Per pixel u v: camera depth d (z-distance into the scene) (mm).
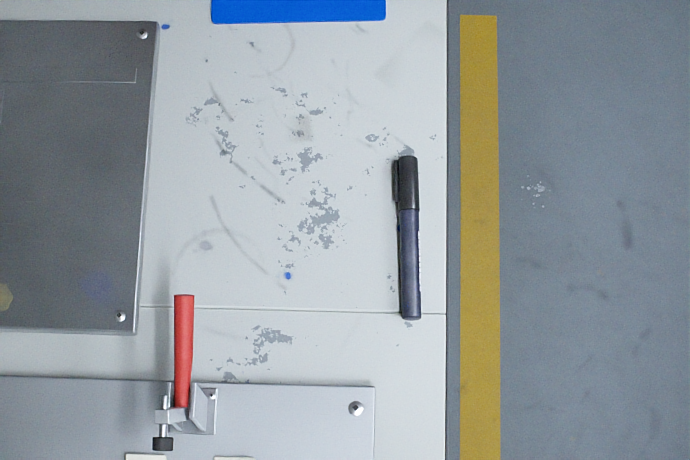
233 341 1016
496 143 2018
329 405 985
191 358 924
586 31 2072
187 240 1040
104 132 1053
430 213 1044
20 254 1024
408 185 1033
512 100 2039
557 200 1989
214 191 1052
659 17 2077
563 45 2065
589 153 2011
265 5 1097
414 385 1003
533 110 2033
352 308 1022
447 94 1075
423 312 1021
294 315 1021
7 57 1074
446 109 1071
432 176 1053
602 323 1931
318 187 1052
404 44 1087
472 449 1880
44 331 1012
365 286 1027
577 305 1940
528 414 1894
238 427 981
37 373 1011
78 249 1024
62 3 1104
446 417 996
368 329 1017
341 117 1069
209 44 1090
